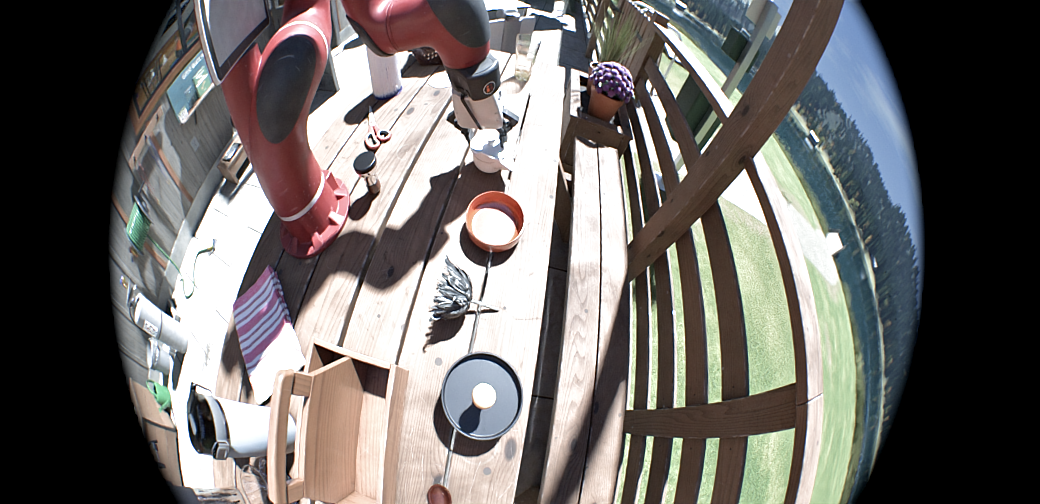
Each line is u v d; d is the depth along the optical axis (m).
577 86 1.394
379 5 0.245
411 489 0.300
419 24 0.266
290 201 0.348
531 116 0.749
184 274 0.756
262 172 0.270
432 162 0.603
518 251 0.532
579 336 0.790
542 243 0.550
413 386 0.384
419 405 0.371
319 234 0.451
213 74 0.087
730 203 2.068
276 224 0.451
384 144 0.609
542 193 0.612
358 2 0.218
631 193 1.345
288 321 0.366
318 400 0.216
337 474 0.226
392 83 0.671
